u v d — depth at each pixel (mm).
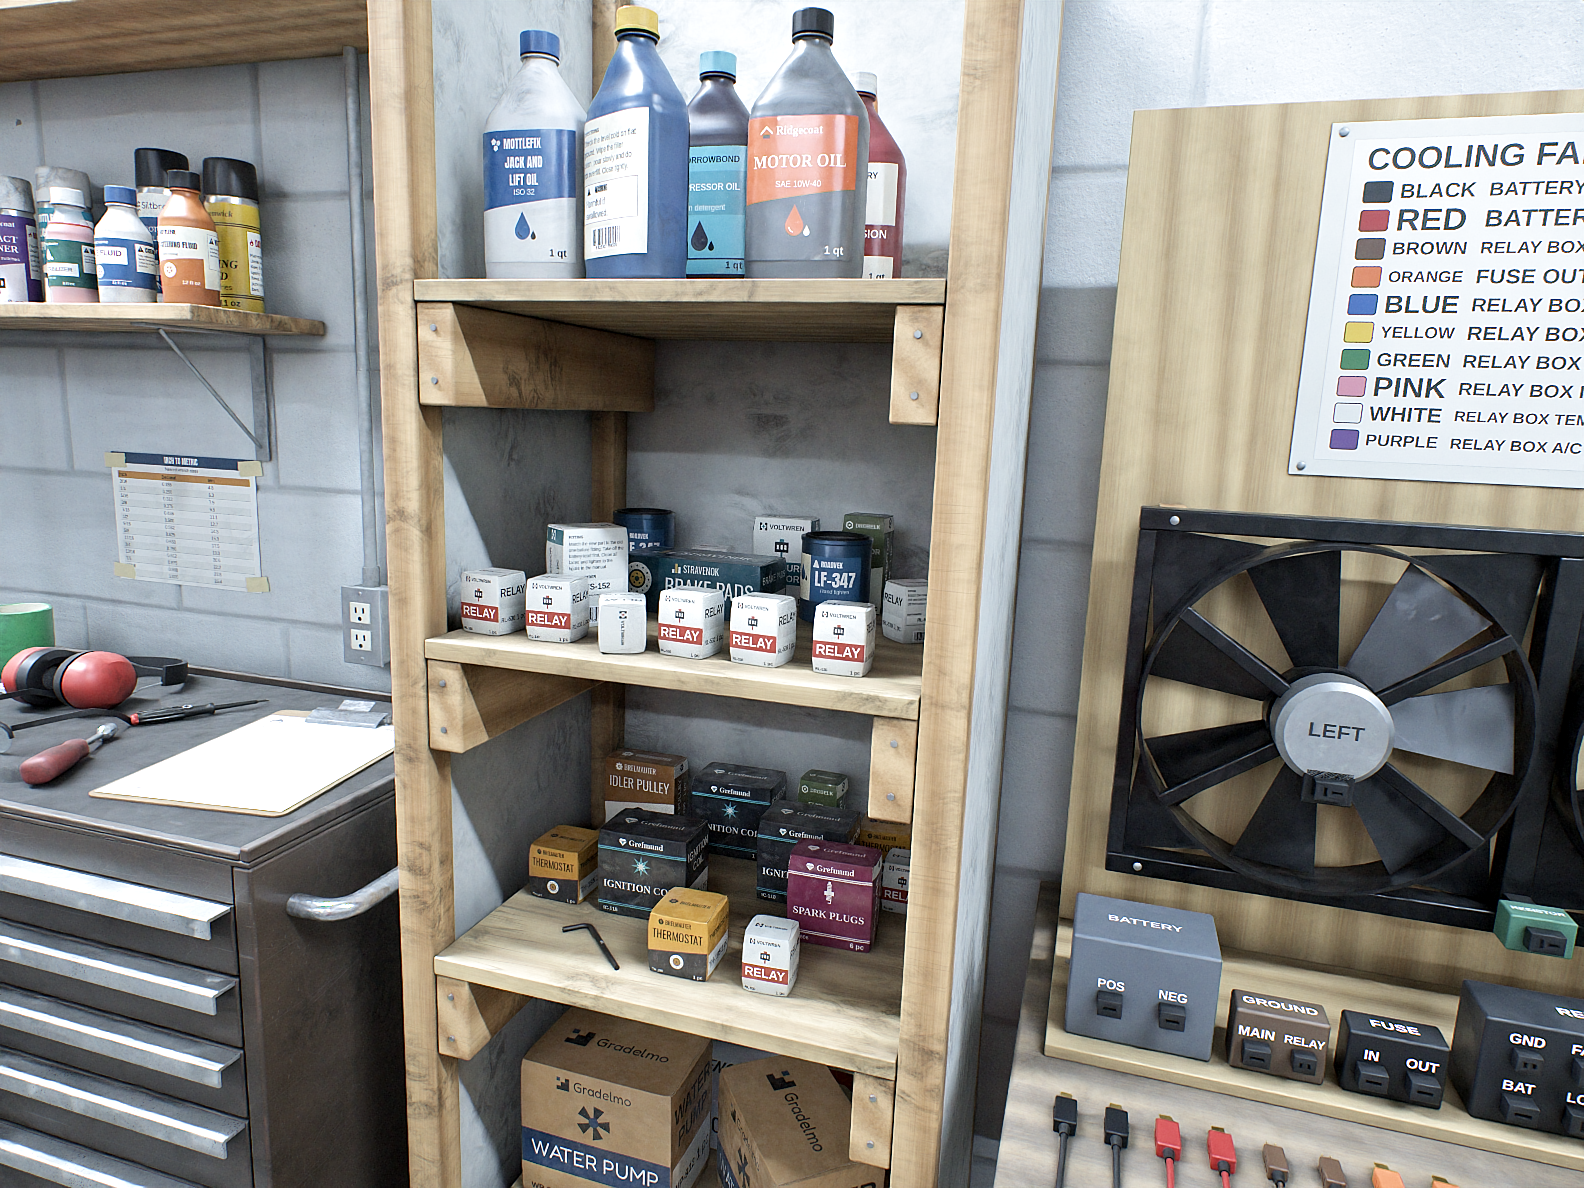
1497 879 897
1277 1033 825
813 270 839
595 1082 1105
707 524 1268
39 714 1301
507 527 1094
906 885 1096
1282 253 920
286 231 1399
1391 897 917
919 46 1101
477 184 990
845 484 1206
